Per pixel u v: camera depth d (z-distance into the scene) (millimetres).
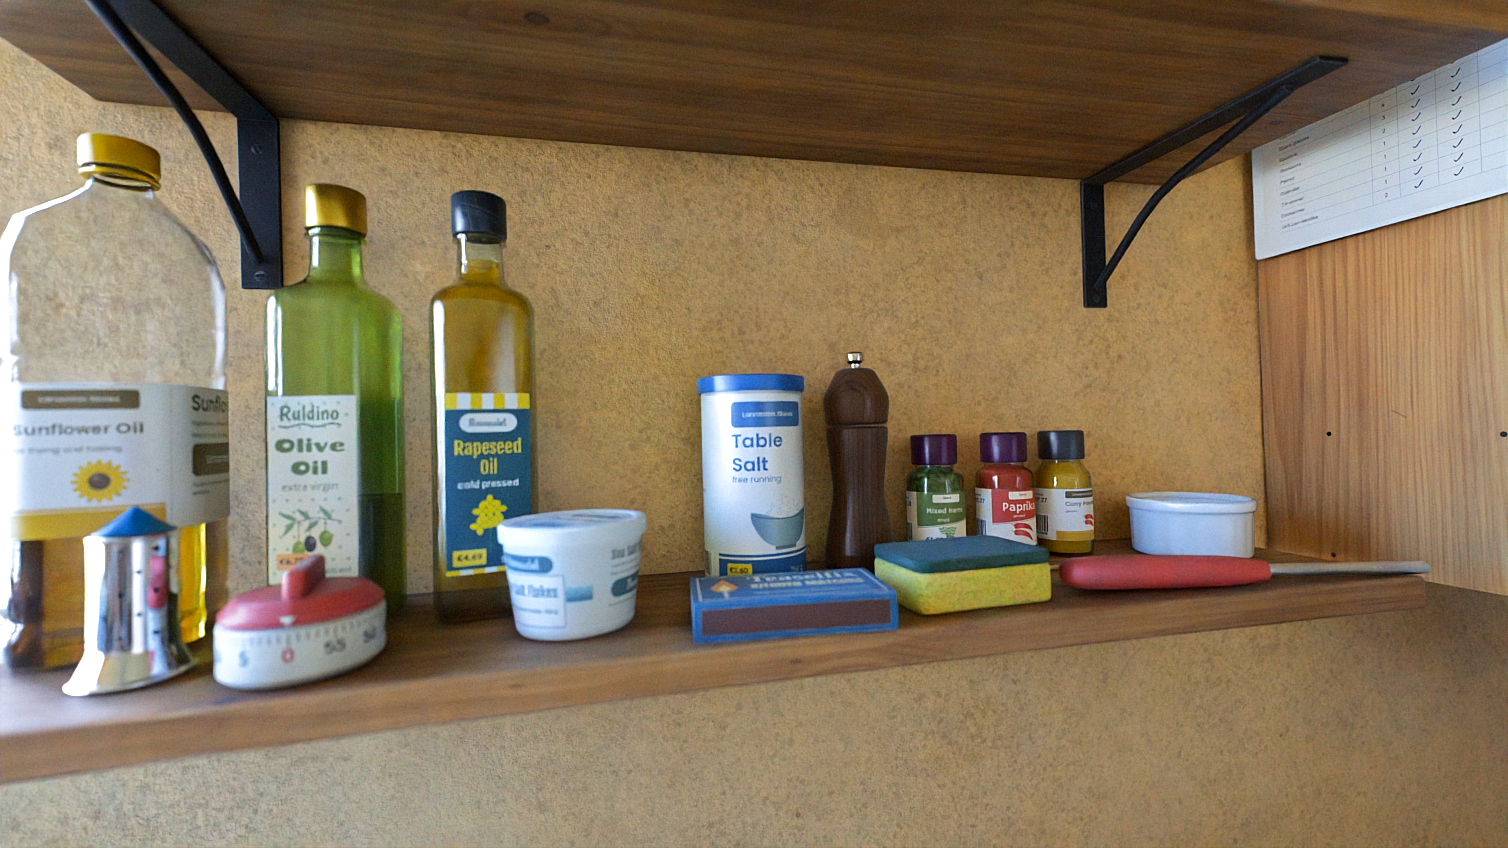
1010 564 400
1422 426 538
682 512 524
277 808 454
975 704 582
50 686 316
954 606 388
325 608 308
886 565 422
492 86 425
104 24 359
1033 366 604
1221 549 508
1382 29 395
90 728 275
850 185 565
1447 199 510
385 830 469
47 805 425
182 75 408
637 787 511
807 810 543
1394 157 542
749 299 541
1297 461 631
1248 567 431
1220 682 645
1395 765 694
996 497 519
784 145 523
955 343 586
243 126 455
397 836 471
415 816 474
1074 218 618
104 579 308
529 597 355
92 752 275
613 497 511
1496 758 728
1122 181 625
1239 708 650
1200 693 639
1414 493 544
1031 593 404
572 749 500
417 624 396
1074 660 607
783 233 550
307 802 458
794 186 553
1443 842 707
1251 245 667
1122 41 395
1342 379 592
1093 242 618
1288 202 622
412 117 464
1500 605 735
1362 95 474
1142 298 634
